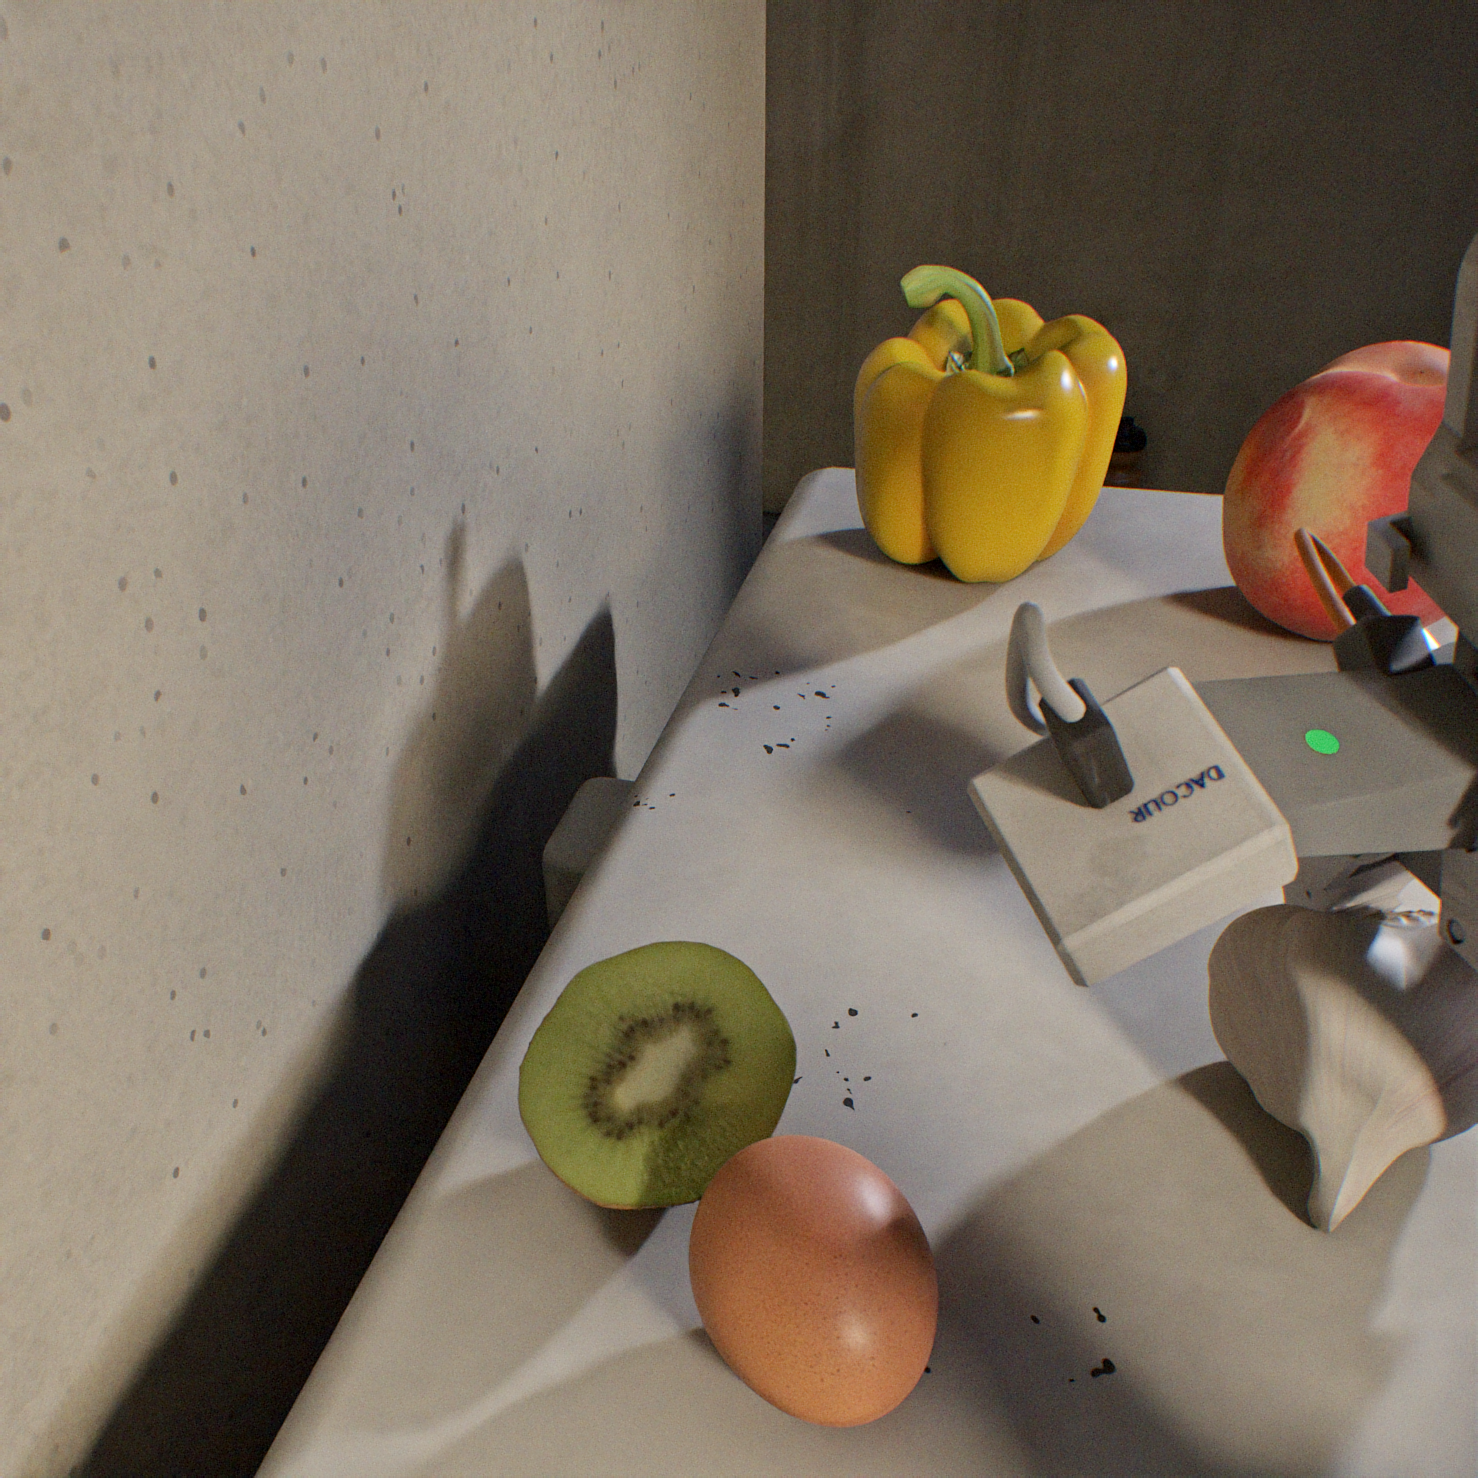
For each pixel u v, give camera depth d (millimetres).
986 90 2032
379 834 452
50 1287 332
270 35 330
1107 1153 323
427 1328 300
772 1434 278
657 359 627
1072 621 492
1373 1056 287
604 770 655
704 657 497
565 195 503
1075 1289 298
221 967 378
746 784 434
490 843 540
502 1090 348
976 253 2172
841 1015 360
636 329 595
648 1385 287
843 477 584
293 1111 429
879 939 380
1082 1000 359
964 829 412
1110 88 1988
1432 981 286
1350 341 2104
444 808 495
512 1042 361
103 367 296
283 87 338
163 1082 361
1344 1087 292
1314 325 2104
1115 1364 285
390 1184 506
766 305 2311
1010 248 2154
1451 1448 268
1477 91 1875
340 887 433
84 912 320
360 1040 464
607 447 587
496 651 515
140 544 317
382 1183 500
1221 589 502
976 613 500
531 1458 277
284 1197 433
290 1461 281
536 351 503
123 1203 354
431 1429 283
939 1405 280
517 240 473
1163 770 219
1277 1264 300
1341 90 1916
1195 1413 276
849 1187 263
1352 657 236
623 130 544
